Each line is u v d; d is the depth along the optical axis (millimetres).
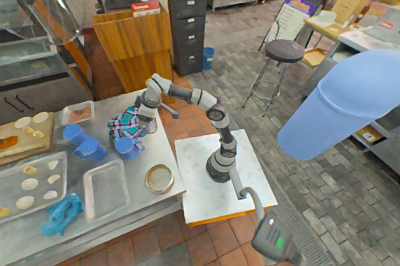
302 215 1390
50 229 602
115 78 2492
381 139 1650
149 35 1270
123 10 1226
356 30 1541
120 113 987
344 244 1272
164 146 851
